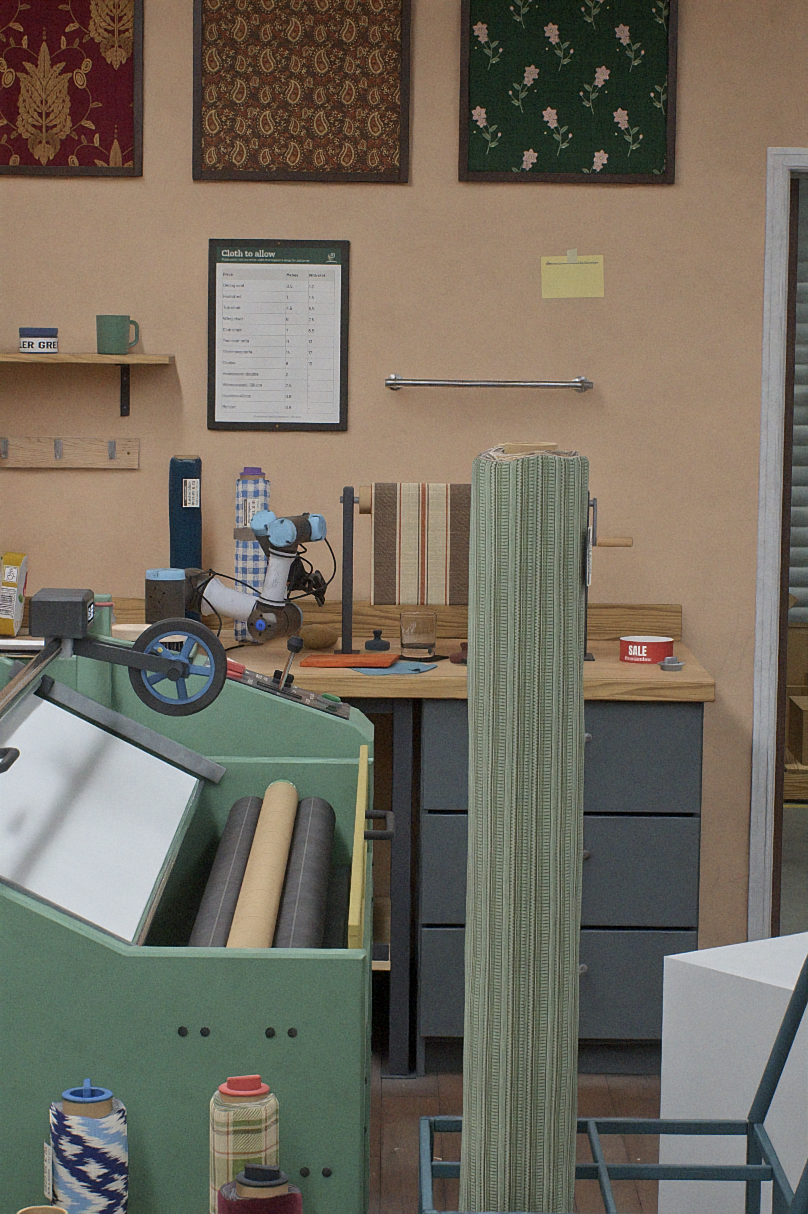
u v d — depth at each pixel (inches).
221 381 287.03
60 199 285.83
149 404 287.86
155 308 286.93
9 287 286.66
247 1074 149.45
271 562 264.59
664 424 288.31
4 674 210.77
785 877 357.91
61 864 165.28
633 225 286.36
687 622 290.27
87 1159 143.56
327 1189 150.07
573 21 283.63
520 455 131.50
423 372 287.68
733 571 289.78
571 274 286.78
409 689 258.49
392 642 284.85
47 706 207.63
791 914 336.21
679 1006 173.82
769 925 293.34
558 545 131.83
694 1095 173.20
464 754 260.04
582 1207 226.23
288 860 188.38
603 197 286.07
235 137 284.58
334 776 211.63
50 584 289.58
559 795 132.95
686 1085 173.69
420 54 284.61
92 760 197.49
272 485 288.71
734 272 286.86
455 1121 148.46
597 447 288.50
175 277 286.64
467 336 287.35
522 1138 134.09
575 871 134.18
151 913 164.83
